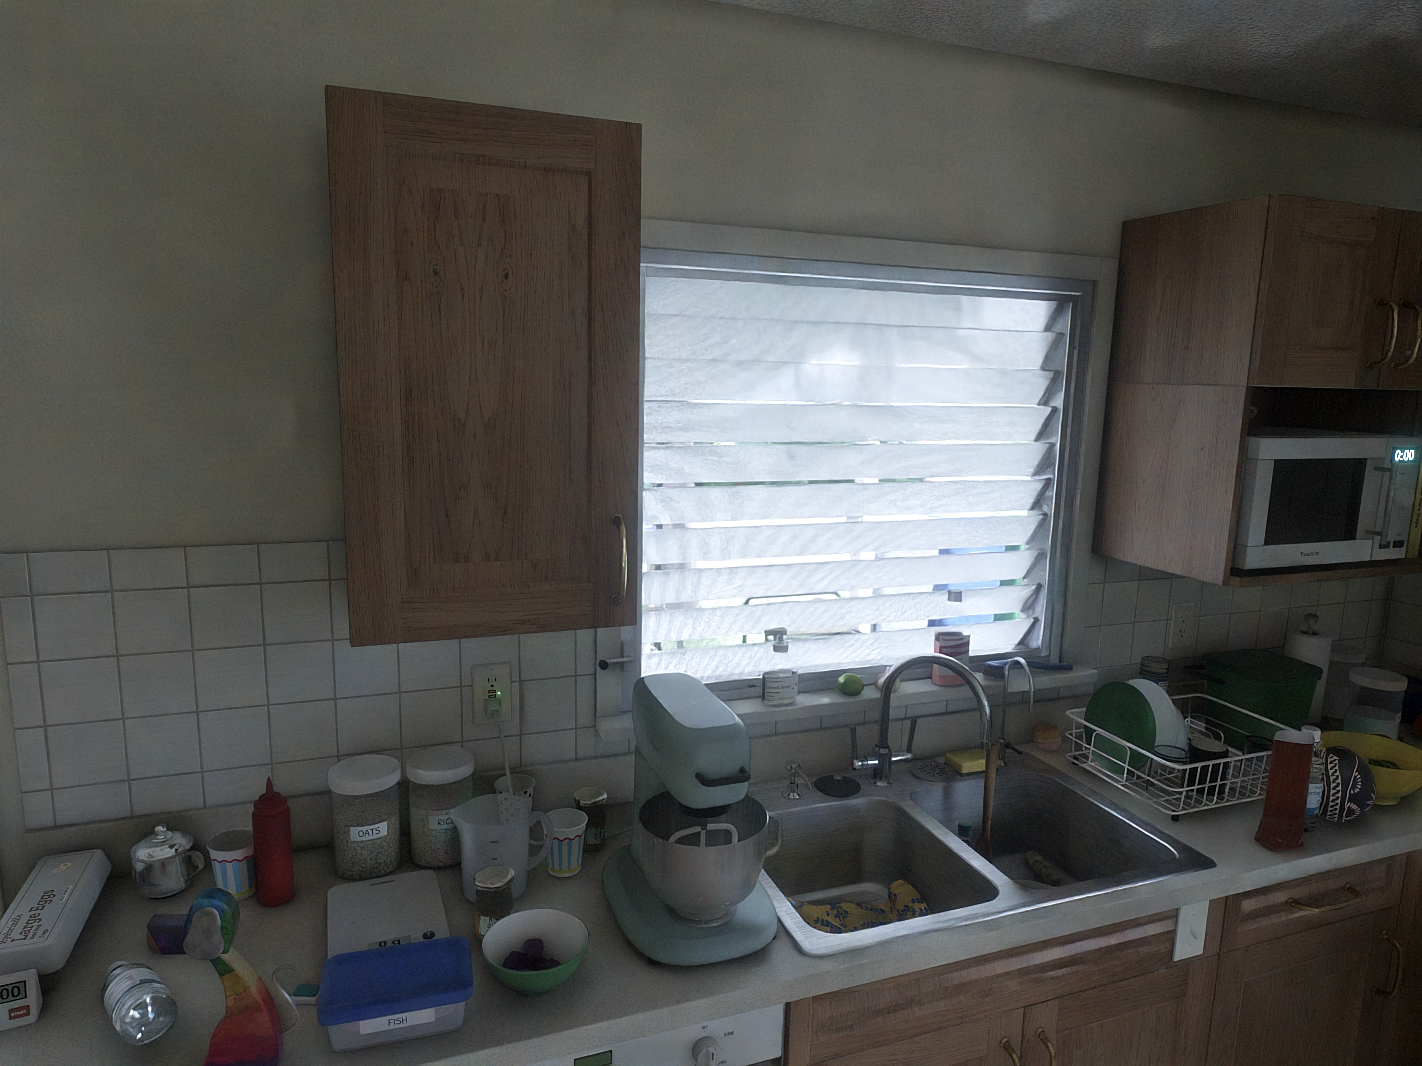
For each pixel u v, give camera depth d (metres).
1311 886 1.795
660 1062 1.319
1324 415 2.210
